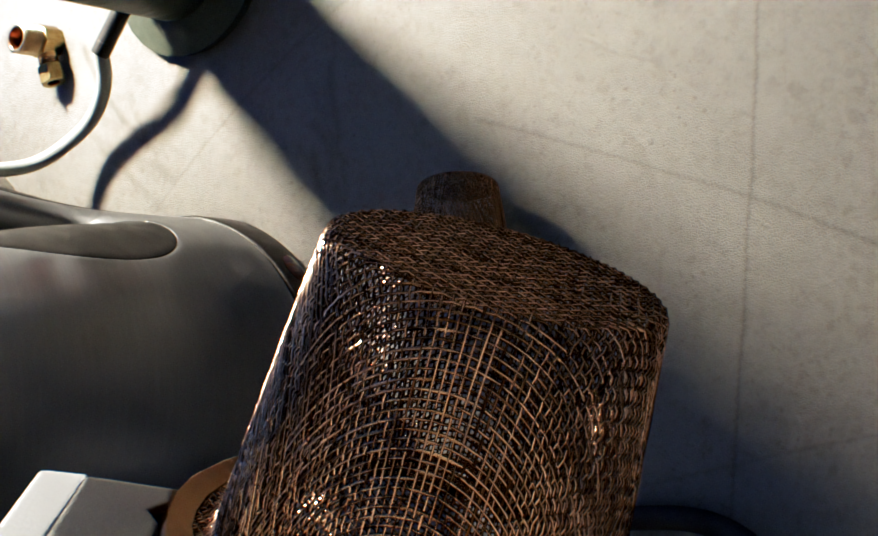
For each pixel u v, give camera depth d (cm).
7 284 39.7
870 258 39.3
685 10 42.6
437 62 48.2
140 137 57.4
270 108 52.9
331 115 51.1
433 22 48.3
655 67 43.3
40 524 10.3
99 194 59.0
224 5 53.2
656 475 43.6
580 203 45.0
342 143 50.8
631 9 43.7
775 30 40.8
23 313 39.3
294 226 52.3
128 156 57.8
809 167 40.3
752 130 41.4
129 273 43.4
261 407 10.5
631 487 10.3
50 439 39.0
